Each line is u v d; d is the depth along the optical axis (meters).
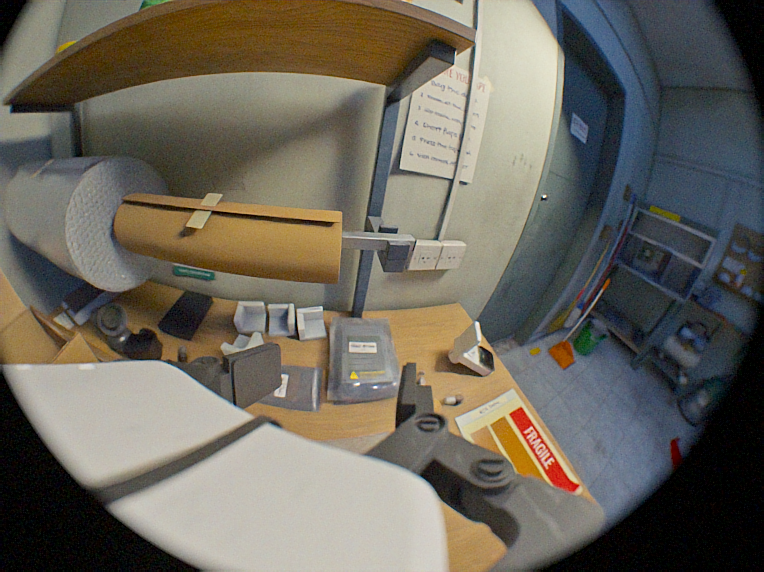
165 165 0.311
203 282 0.432
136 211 0.154
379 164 0.359
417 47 0.162
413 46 0.161
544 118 0.429
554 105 0.417
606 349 0.782
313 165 0.384
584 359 0.784
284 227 0.203
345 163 0.394
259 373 0.070
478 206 0.489
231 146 0.337
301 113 0.343
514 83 0.380
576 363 0.778
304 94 0.331
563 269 0.903
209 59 0.181
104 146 0.234
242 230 0.189
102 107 0.196
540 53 0.352
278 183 0.383
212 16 0.094
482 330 0.960
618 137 0.551
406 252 0.240
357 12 0.115
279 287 0.475
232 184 0.364
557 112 0.425
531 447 0.133
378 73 0.254
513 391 0.270
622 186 0.695
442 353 0.404
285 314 0.437
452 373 0.345
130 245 0.151
